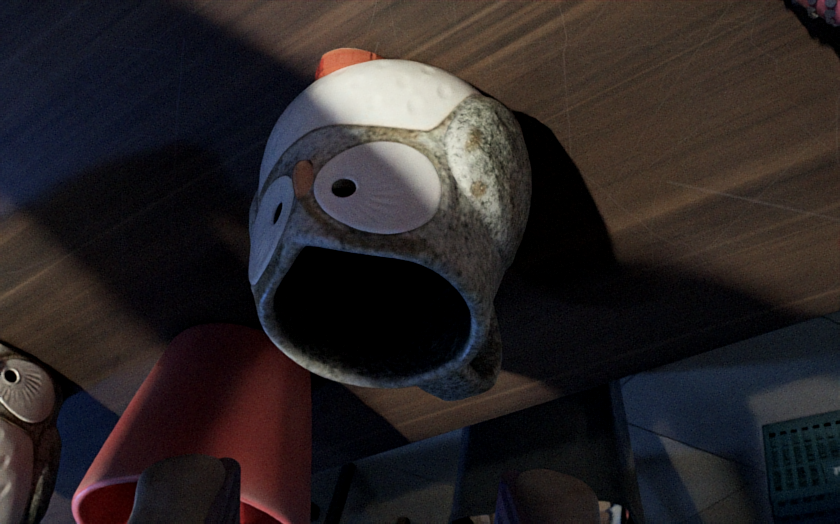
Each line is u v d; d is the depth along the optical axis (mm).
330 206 243
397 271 337
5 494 409
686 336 392
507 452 1781
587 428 1737
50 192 363
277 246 250
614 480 1652
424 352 291
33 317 431
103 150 342
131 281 402
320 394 458
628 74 293
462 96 276
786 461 2131
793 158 312
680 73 290
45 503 432
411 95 268
